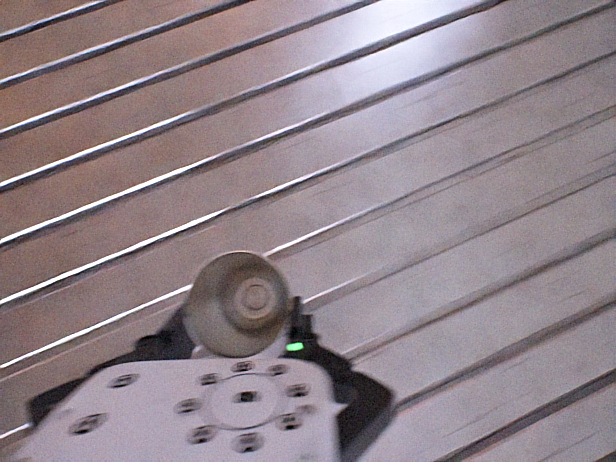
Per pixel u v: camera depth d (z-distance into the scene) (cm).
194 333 18.5
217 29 30.4
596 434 24.4
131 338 25.2
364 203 27.5
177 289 25.9
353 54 30.7
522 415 24.5
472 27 30.8
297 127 29.2
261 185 27.6
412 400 25.6
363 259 26.6
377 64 30.0
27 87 29.1
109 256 26.4
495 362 25.8
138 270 26.2
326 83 29.5
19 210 27.0
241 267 24.2
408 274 26.4
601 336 25.7
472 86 29.7
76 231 26.7
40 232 27.8
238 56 29.9
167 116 28.7
